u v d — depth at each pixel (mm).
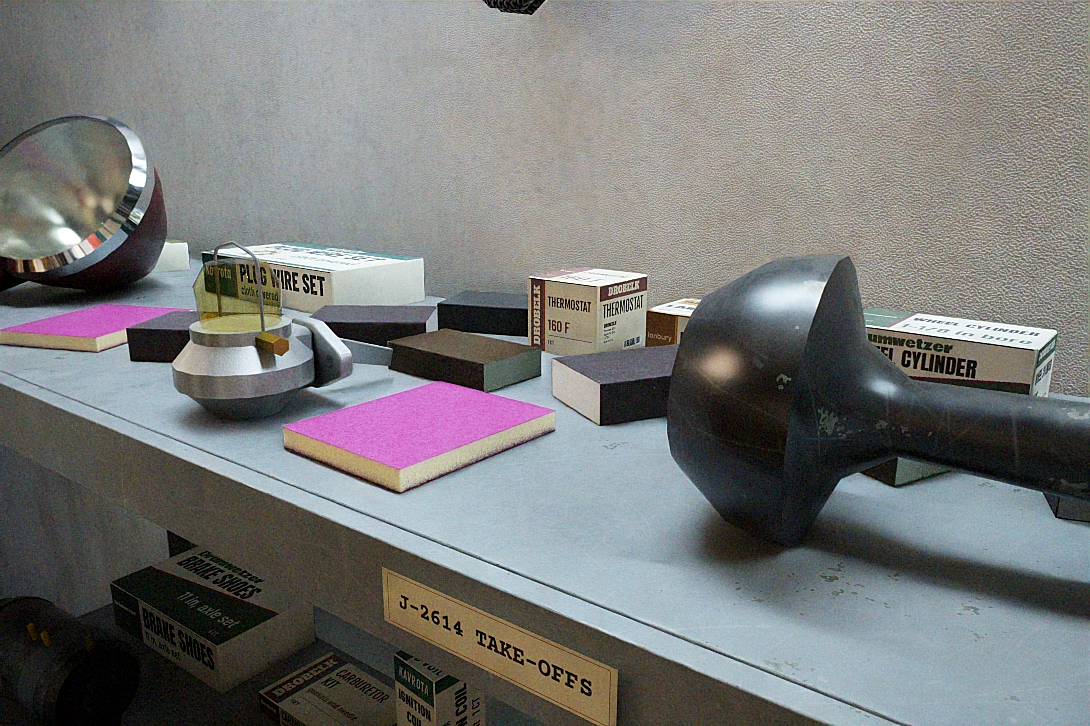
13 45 1537
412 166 985
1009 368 479
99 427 514
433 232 986
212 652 1082
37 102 1525
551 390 580
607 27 793
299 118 1091
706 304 350
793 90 700
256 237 1201
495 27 872
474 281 962
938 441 320
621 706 299
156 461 477
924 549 355
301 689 1055
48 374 616
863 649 285
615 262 841
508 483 422
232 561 448
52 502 1867
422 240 1000
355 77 1013
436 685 870
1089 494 300
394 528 375
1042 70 592
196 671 1120
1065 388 623
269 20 1088
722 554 351
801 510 329
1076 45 578
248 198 1194
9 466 1983
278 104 1111
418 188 986
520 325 735
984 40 610
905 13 638
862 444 328
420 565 352
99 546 1759
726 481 325
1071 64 582
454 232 966
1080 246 600
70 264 849
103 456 519
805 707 258
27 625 982
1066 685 267
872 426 325
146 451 482
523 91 867
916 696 261
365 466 424
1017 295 630
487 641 331
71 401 556
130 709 1061
